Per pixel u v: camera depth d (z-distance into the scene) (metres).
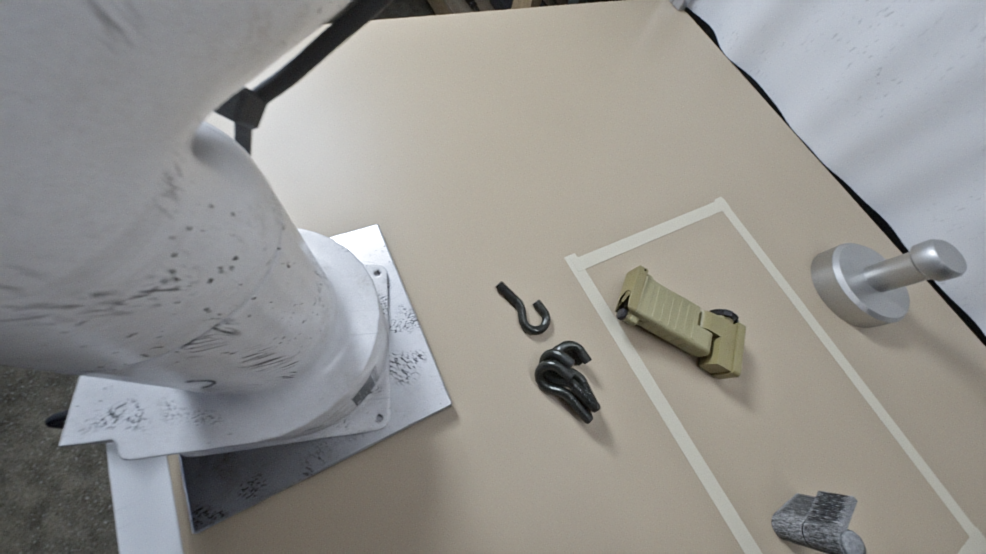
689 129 0.475
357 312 0.204
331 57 0.392
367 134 0.361
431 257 0.321
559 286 0.337
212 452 0.220
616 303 0.343
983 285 0.422
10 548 0.707
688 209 0.414
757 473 0.305
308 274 0.141
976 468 0.354
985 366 0.414
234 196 0.090
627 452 0.289
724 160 0.464
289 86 0.118
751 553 0.278
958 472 0.348
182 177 0.071
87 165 0.052
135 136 0.056
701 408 0.318
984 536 0.326
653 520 0.273
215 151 0.096
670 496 0.282
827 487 0.313
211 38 0.060
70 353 0.073
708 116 0.495
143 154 0.059
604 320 0.333
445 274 0.318
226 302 0.094
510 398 0.287
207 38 0.059
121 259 0.063
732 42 0.557
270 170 0.322
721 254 0.397
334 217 0.317
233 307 0.098
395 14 1.586
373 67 0.399
